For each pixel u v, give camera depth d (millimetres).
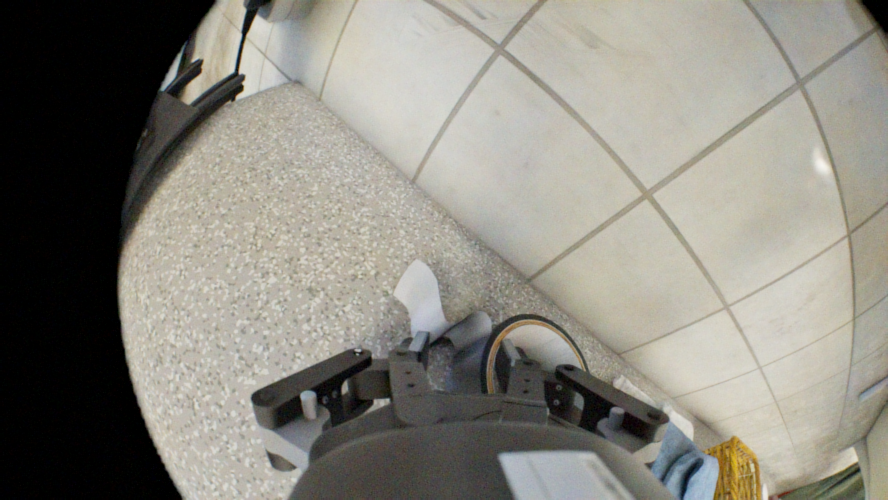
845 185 124
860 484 343
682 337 275
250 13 62
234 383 75
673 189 182
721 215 182
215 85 78
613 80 145
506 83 162
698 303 241
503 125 182
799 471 652
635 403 90
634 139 167
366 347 141
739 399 334
